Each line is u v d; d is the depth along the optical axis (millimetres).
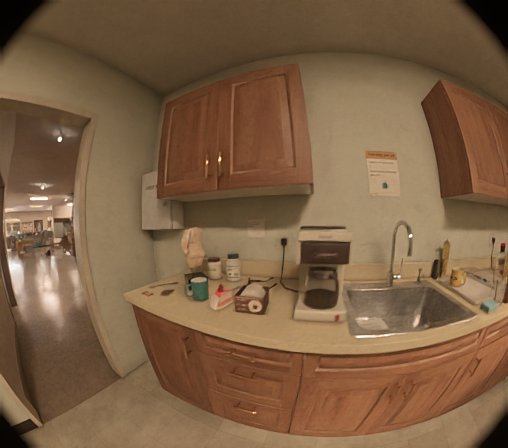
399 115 747
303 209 1028
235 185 811
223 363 608
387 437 331
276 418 562
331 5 381
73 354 861
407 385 350
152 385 914
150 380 961
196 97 860
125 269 1164
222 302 701
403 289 702
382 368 401
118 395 687
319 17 509
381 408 382
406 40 407
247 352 565
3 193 751
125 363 971
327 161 956
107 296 974
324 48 800
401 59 618
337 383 457
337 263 533
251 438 571
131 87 976
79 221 790
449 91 348
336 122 908
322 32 641
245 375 588
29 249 3676
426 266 757
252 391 580
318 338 469
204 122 853
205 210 1248
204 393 683
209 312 661
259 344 500
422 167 739
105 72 681
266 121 739
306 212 1023
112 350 890
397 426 327
